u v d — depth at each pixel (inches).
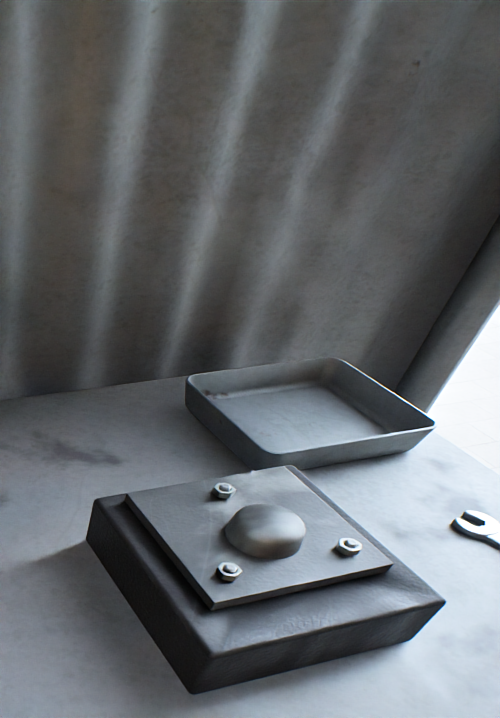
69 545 17.07
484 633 15.23
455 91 20.37
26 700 13.60
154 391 22.92
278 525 14.00
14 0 15.40
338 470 19.77
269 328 25.59
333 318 26.09
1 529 17.46
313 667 14.40
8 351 22.79
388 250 24.17
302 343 26.15
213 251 22.30
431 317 27.23
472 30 19.20
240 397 22.49
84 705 13.55
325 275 23.99
